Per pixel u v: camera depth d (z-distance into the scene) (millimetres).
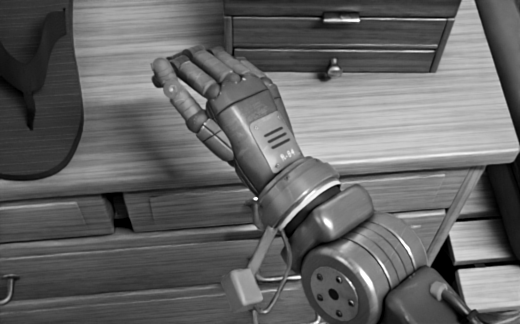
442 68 778
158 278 945
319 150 723
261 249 526
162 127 731
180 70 549
